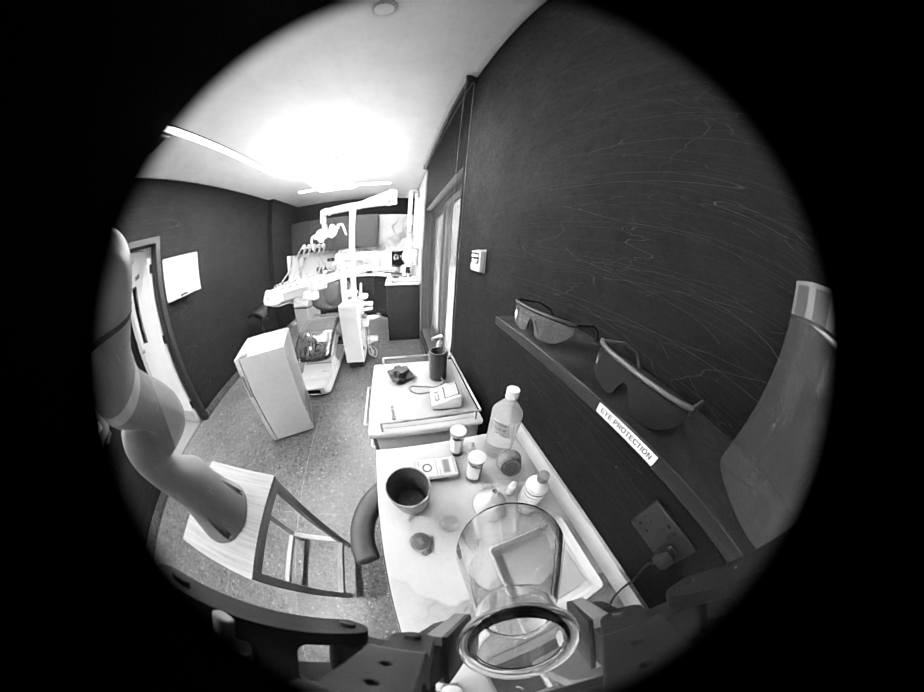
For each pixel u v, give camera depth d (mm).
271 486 395
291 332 3426
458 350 1335
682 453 116
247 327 2189
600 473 347
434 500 460
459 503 459
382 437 675
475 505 447
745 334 96
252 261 2116
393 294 3062
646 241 227
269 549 541
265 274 2589
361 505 475
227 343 1694
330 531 661
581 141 263
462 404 850
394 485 434
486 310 880
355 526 411
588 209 324
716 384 143
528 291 582
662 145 116
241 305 1992
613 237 289
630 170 199
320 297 2647
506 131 500
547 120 316
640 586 143
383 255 4446
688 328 186
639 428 154
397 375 942
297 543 680
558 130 303
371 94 610
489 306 848
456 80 570
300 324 3034
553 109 277
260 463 1071
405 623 167
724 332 129
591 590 207
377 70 377
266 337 1290
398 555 314
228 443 1063
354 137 1177
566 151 314
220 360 1533
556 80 202
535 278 543
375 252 1848
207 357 1274
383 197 1499
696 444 120
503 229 667
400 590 238
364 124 994
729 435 110
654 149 134
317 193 2628
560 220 409
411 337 3485
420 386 926
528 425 628
